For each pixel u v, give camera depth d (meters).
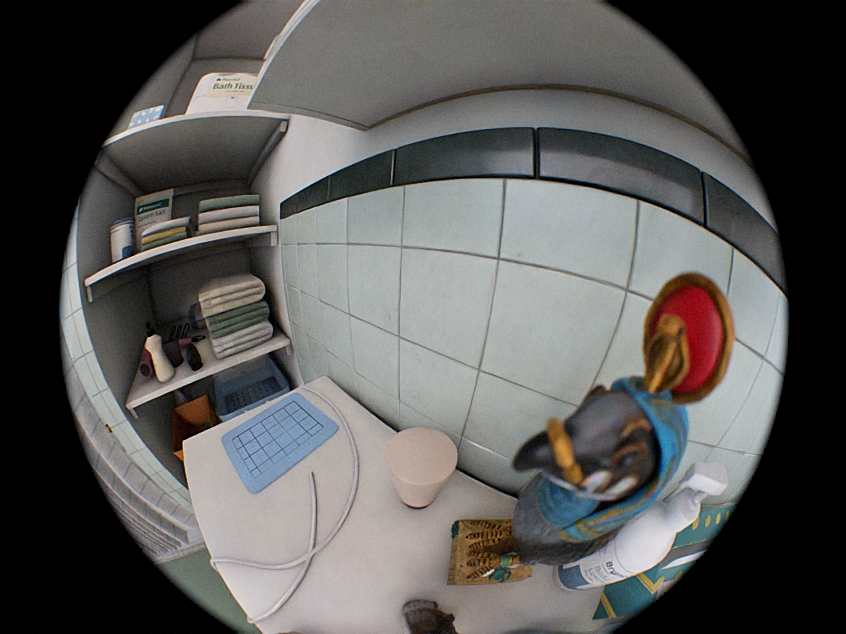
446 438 0.172
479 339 0.198
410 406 0.294
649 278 0.092
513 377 0.185
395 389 0.304
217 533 0.065
